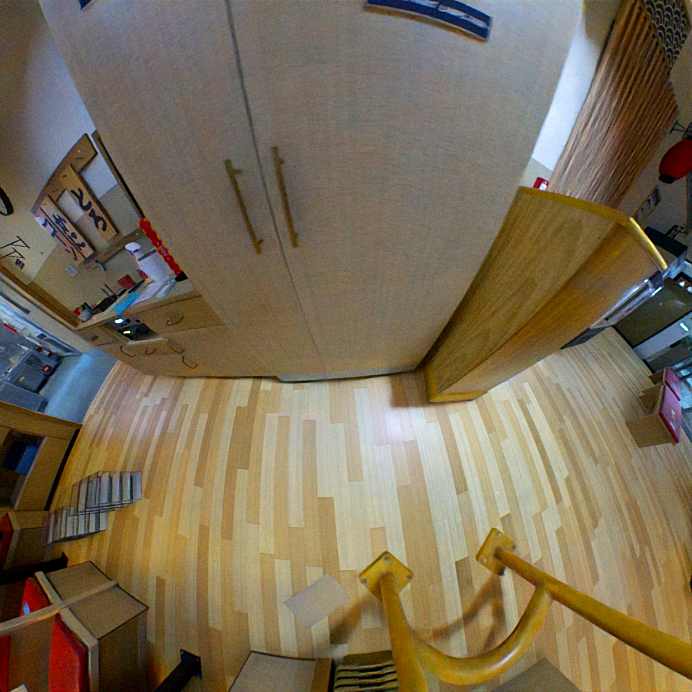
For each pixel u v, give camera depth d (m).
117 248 0.415
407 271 0.431
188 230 0.236
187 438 0.755
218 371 0.947
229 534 0.440
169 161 0.117
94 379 0.854
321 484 0.700
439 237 0.344
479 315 0.546
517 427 0.814
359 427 0.920
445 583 0.301
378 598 0.278
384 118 0.143
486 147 0.159
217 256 0.311
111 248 0.393
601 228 0.103
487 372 0.592
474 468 0.701
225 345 0.704
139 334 0.623
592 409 0.735
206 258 0.306
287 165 0.195
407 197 0.266
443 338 0.857
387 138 0.172
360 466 0.771
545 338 0.362
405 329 0.667
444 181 0.232
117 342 0.517
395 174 0.227
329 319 0.571
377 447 0.840
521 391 0.989
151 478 0.504
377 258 0.392
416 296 0.515
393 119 0.144
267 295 0.447
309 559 0.422
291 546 0.460
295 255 0.359
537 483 0.539
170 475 0.564
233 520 0.499
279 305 0.487
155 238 0.350
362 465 0.774
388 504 0.627
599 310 0.220
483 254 0.379
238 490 0.618
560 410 0.818
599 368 1.006
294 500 0.629
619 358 1.052
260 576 0.321
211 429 0.831
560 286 0.217
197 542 0.356
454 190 0.245
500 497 0.554
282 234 0.309
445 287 0.488
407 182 0.240
